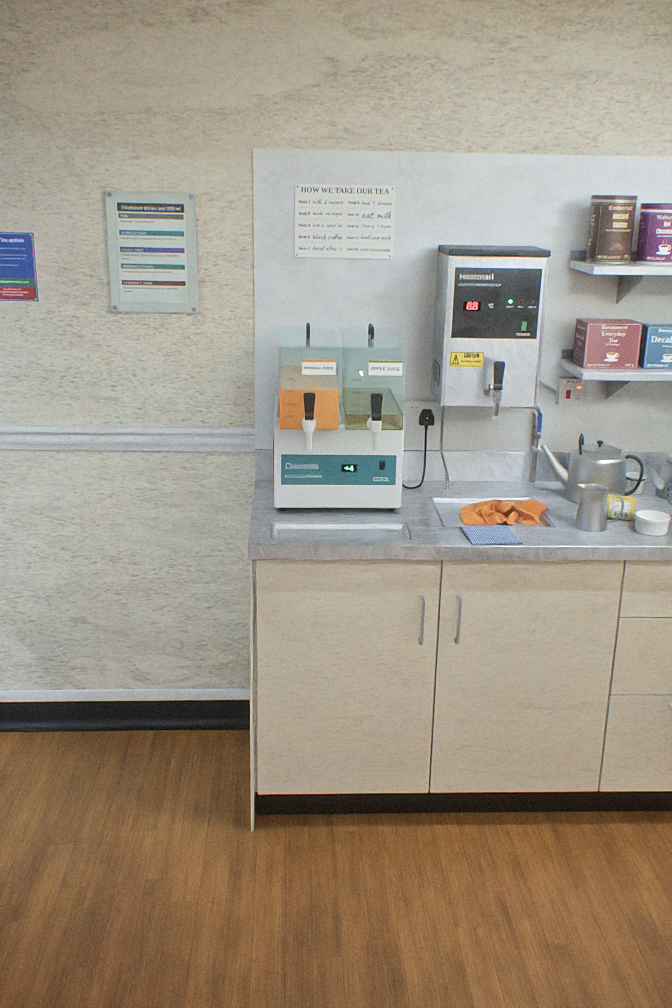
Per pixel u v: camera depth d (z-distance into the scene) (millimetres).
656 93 2860
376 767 2821
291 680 2721
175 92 2796
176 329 3001
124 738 3332
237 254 2941
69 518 3171
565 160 2900
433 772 2835
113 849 2780
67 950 2417
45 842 2805
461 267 2773
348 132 2851
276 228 2920
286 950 2428
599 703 2791
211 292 2972
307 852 2783
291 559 2585
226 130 2833
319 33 2768
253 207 2902
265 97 2811
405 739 2797
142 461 3124
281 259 2948
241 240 2929
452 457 3151
